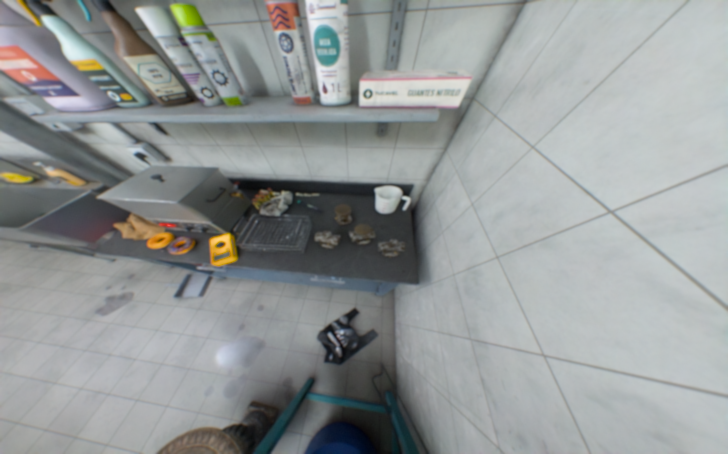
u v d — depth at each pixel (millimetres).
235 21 445
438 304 614
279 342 1193
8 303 1455
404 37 438
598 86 230
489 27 409
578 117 249
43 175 1094
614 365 189
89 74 477
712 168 147
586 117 240
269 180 988
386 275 675
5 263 1731
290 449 884
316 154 800
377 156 773
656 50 184
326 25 341
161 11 371
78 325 1318
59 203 1337
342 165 843
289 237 820
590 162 230
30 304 1442
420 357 720
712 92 151
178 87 526
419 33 429
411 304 919
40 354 1203
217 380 1073
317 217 901
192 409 994
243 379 1072
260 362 1124
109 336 1260
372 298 1362
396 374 1056
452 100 414
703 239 147
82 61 452
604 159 216
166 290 1475
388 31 432
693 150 156
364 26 429
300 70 427
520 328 300
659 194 172
